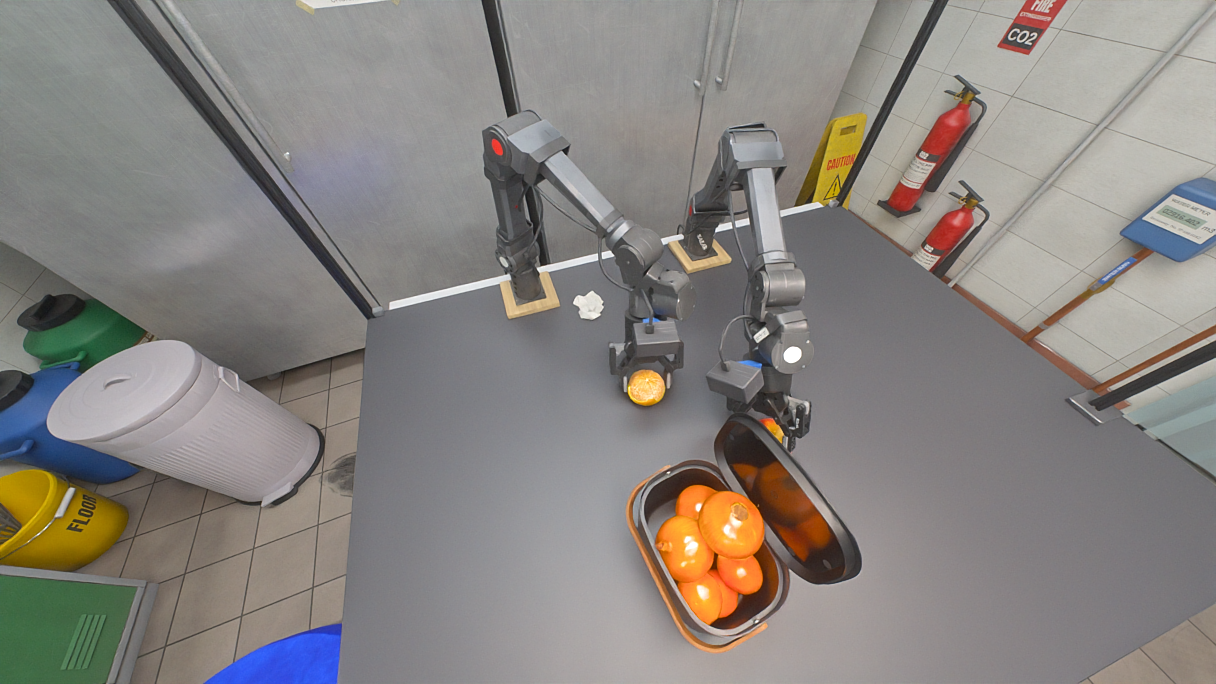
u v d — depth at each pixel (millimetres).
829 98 1553
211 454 1103
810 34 1326
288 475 1335
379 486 667
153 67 836
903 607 539
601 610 546
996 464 661
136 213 1011
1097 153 1278
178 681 1051
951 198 1712
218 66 833
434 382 801
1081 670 492
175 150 948
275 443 1264
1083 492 628
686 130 1423
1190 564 561
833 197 2026
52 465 1252
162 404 960
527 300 920
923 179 1696
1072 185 1354
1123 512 608
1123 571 558
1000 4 1381
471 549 601
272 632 1114
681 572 461
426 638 532
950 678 491
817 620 532
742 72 1337
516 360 831
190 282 1182
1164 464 653
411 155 1148
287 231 1177
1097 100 1243
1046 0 1277
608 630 532
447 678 505
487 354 844
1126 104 1193
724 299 930
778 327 503
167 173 974
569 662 512
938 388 758
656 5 1096
